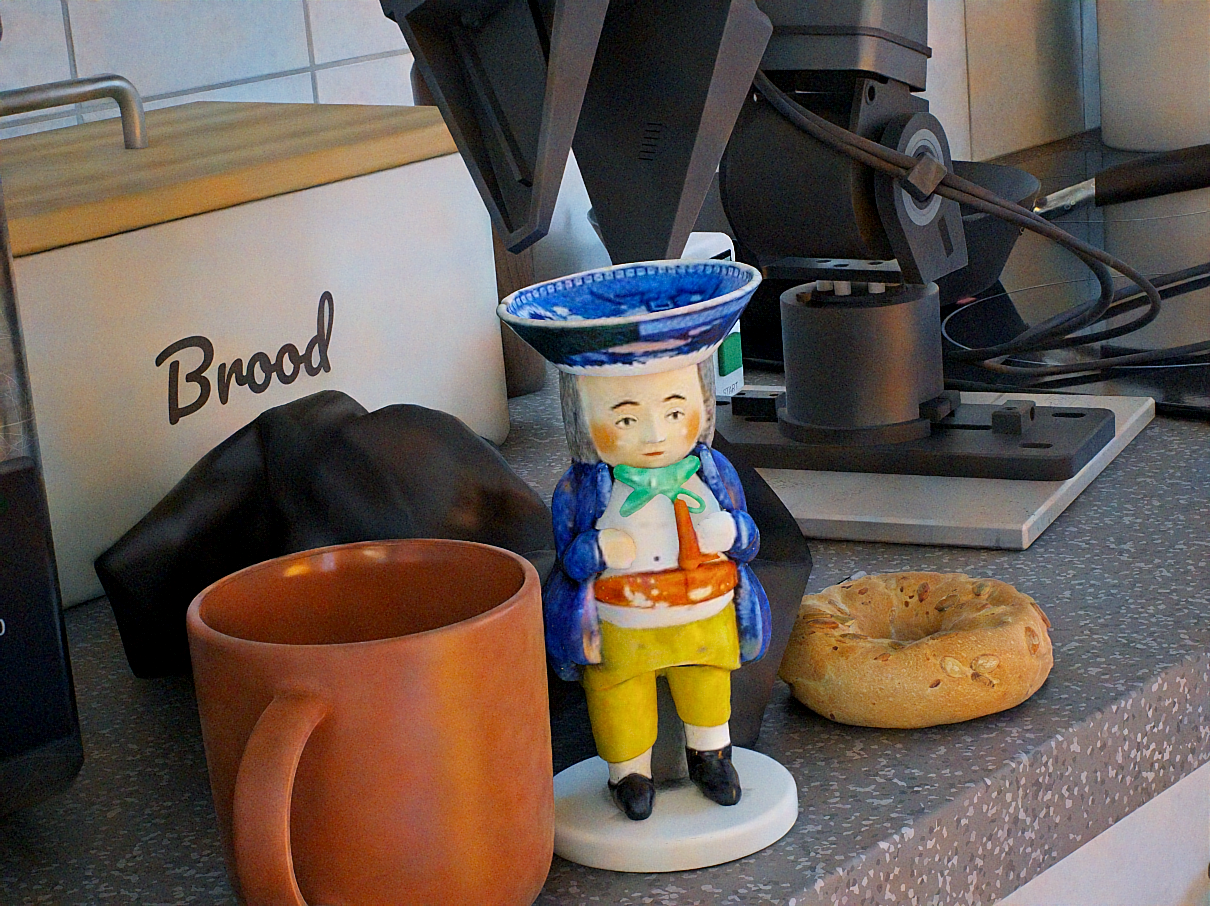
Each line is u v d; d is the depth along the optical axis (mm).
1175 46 1748
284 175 1013
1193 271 1335
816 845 697
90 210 940
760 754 739
